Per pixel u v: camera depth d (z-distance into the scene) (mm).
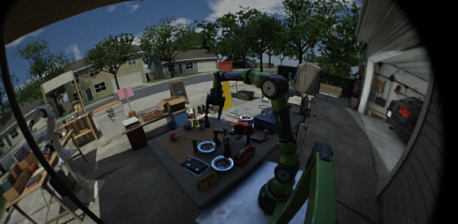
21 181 552
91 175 1809
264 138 870
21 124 220
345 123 2415
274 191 488
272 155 1828
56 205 1211
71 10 429
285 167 418
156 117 2414
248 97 4104
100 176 1781
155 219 1189
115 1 657
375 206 691
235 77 476
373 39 1215
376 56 1260
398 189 404
